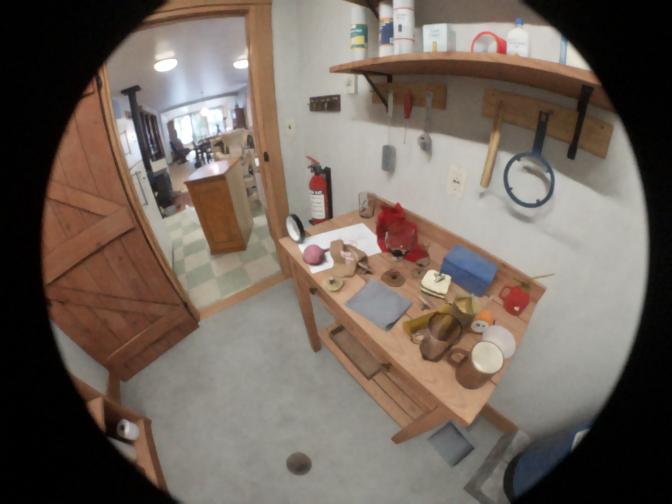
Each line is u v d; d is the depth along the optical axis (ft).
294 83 3.747
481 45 1.185
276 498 1.982
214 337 4.586
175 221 9.594
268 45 2.944
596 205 1.080
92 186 1.989
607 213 1.004
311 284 2.709
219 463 2.323
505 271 2.054
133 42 2.846
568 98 0.939
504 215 1.926
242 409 3.291
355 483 2.285
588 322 1.323
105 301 2.564
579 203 1.219
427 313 1.772
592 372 1.263
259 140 4.028
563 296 1.559
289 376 3.966
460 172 2.157
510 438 2.171
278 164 4.465
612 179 0.883
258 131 3.903
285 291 5.894
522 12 0.792
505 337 1.471
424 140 2.191
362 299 2.028
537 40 0.864
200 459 2.288
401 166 2.813
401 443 2.834
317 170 3.997
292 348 4.507
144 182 5.499
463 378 1.254
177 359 3.946
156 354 3.786
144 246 3.145
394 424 3.143
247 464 2.422
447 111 1.954
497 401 2.654
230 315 5.163
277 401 3.512
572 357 1.508
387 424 3.155
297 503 1.949
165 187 10.389
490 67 1.041
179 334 4.275
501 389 2.543
